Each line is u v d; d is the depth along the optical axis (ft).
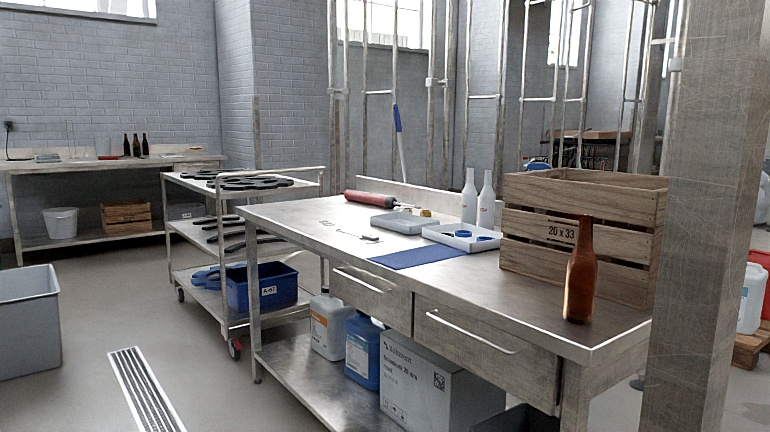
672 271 1.397
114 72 16.551
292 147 17.344
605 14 31.778
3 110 14.963
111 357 9.005
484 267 4.626
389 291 4.700
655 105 32.630
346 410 6.405
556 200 4.050
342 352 7.711
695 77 1.295
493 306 3.677
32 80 15.266
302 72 17.107
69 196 16.357
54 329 8.450
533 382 3.493
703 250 1.327
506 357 3.668
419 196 7.540
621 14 30.974
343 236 5.772
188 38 17.763
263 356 7.820
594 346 3.047
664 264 1.412
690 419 1.404
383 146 23.804
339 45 21.477
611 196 3.689
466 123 20.411
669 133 7.252
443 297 4.022
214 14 18.163
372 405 6.519
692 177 1.328
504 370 3.698
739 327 9.019
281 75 16.665
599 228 3.792
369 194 7.767
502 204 6.271
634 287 3.637
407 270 4.519
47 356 8.473
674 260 1.389
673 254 1.389
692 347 1.377
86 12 15.717
